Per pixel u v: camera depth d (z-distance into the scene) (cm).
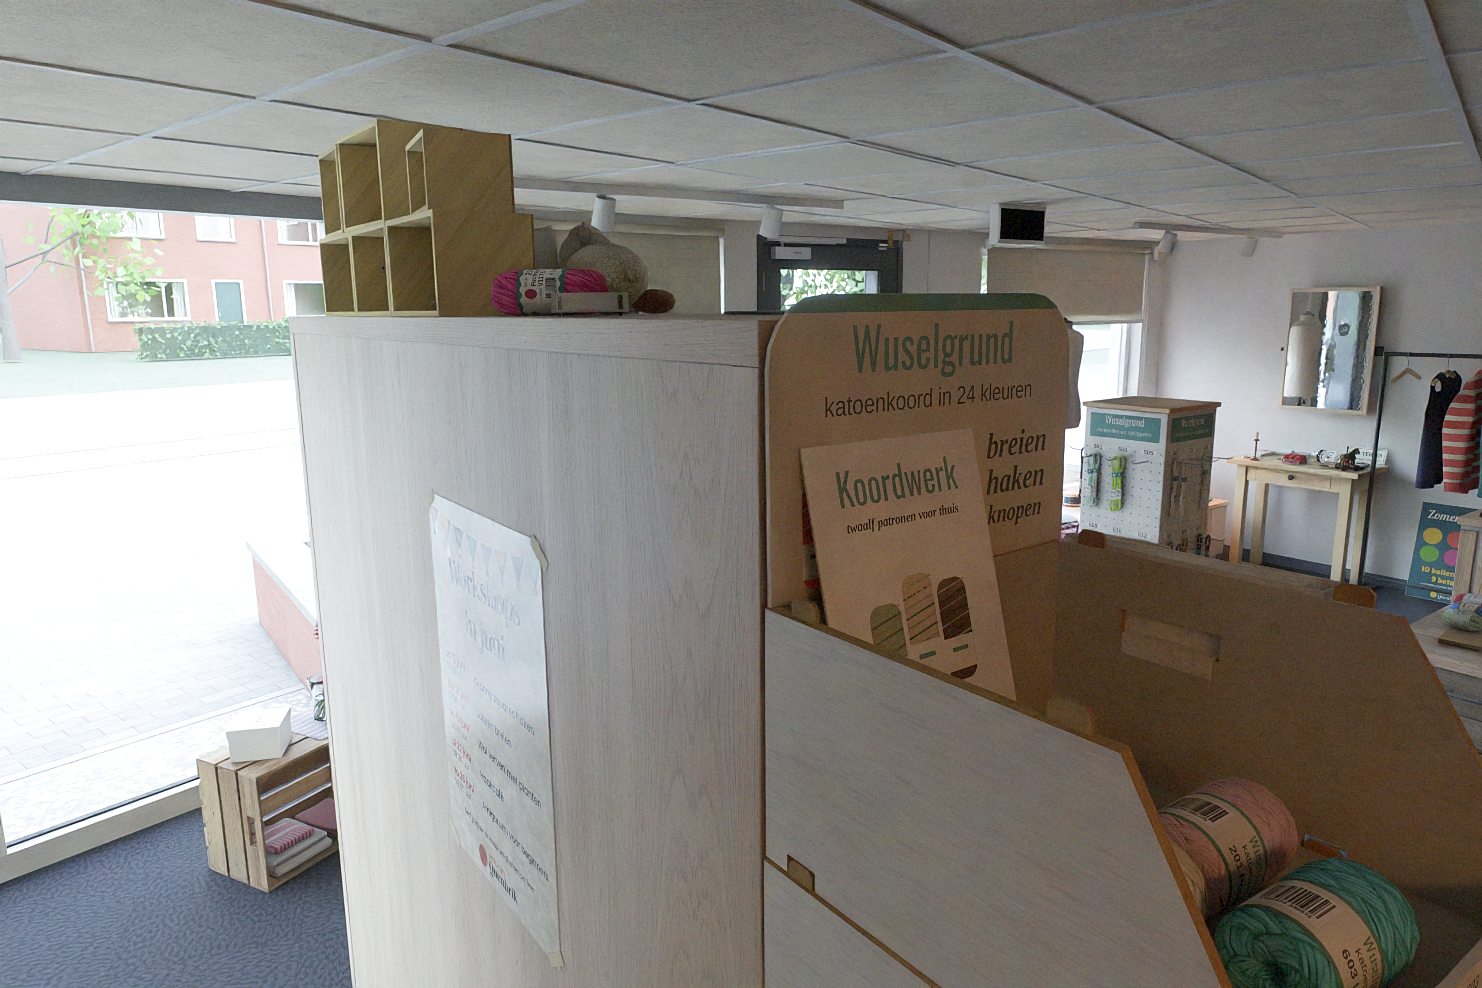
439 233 139.3
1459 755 72.6
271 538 563.8
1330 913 61.6
